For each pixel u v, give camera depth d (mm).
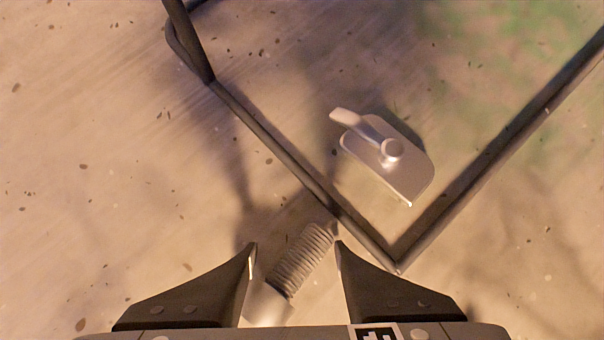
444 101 250
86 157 232
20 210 220
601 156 240
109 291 208
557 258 220
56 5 266
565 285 215
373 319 123
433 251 219
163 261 213
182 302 132
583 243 223
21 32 258
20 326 201
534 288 214
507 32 268
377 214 225
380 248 212
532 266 218
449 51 262
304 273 195
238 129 240
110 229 218
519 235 223
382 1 274
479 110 248
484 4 276
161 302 132
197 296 136
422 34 266
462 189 231
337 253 192
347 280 158
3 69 249
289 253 200
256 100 247
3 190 224
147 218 221
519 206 229
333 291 211
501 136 243
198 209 223
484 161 237
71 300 206
